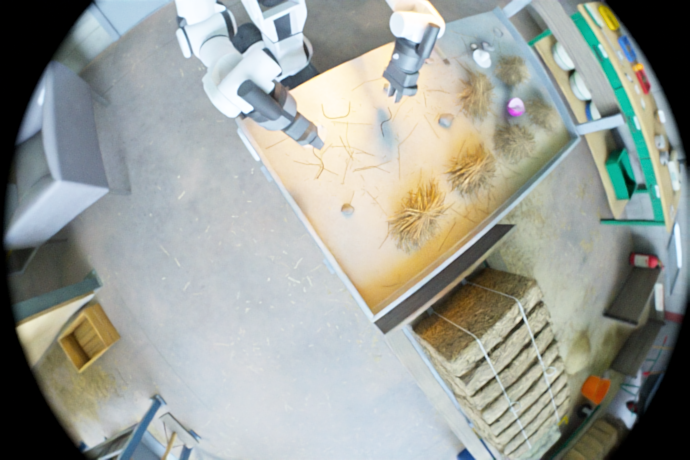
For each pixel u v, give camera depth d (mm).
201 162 1558
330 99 889
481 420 1010
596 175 2158
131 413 1484
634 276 2257
